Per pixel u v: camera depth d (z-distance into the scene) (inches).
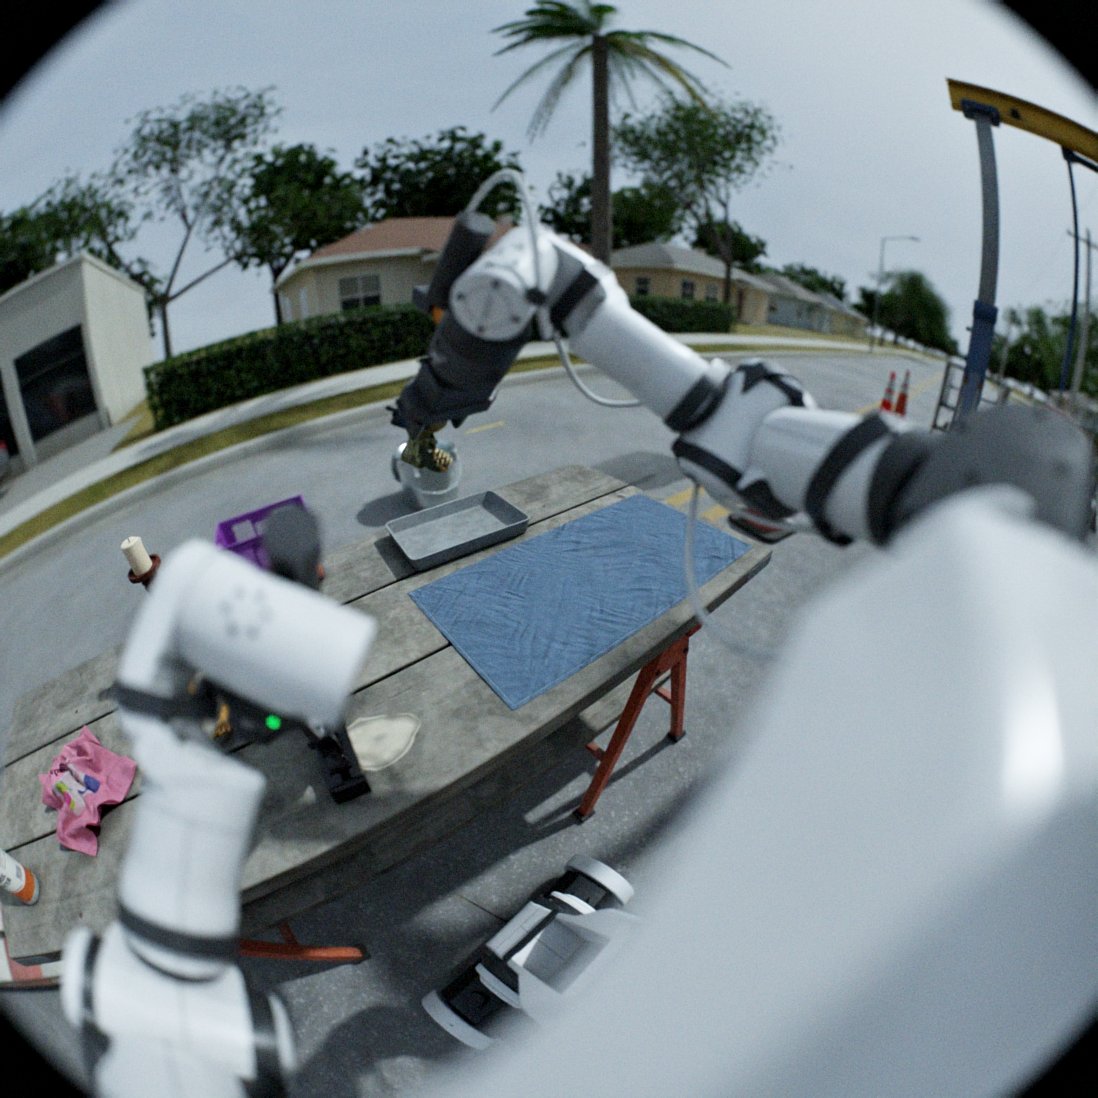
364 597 33.36
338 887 28.90
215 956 4.28
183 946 3.85
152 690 5.69
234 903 5.64
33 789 12.68
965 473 5.48
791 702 3.28
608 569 36.42
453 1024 21.72
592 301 14.49
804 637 4.09
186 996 3.23
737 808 2.57
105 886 10.48
